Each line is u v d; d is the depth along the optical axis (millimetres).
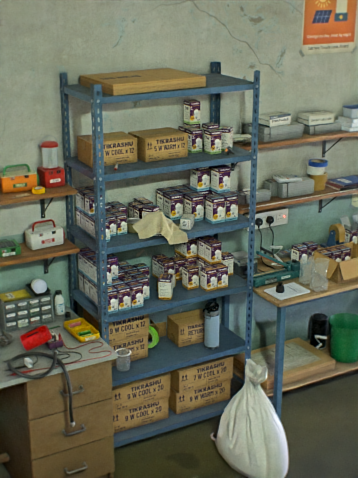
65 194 3909
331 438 4518
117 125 4186
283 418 4706
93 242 3968
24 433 3811
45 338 3819
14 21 3767
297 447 4435
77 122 4070
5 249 3909
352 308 5451
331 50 4734
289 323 5201
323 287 4478
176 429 4593
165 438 4509
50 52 3896
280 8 4476
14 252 3932
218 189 4292
